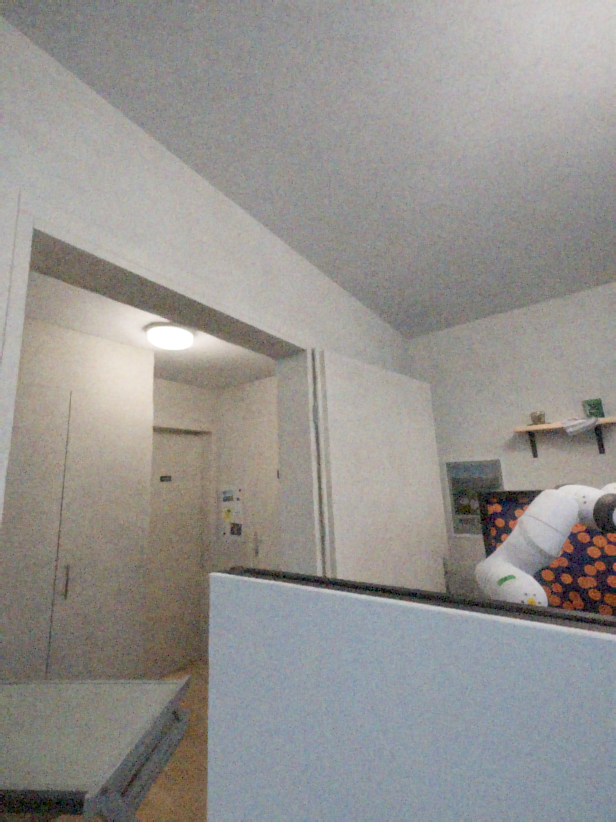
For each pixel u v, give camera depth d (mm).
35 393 1890
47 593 1811
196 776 1940
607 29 796
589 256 1630
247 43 783
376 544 1450
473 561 2094
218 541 3388
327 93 889
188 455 3429
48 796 850
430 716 218
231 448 3442
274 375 3216
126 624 2088
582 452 1861
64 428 1974
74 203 785
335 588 275
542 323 2037
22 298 669
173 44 780
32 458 1839
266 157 1053
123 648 2058
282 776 269
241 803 286
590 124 1007
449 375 2306
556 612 212
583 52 835
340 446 1390
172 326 2083
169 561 3120
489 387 2158
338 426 1401
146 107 904
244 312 1156
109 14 729
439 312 2114
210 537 3343
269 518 3017
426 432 1921
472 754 204
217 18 741
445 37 791
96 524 2034
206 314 1086
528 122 991
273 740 277
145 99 885
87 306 1858
